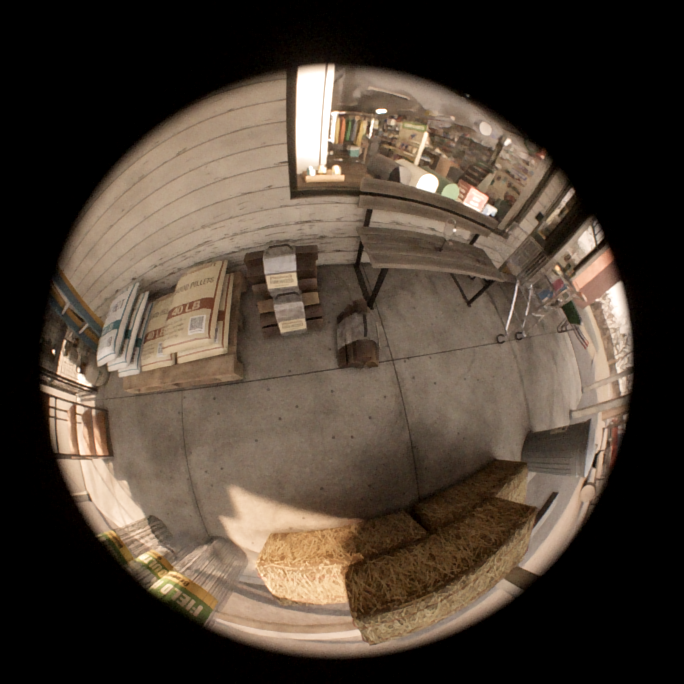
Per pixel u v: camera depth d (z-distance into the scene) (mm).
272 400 1015
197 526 666
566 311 1325
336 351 1139
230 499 792
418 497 877
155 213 454
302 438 962
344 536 666
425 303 1329
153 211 432
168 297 898
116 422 772
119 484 562
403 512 784
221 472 844
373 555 491
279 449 931
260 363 1078
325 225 1004
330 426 995
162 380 839
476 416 1064
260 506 804
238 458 887
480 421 1054
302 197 789
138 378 814
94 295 533
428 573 272
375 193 751
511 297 1573
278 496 839
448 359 1187
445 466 946
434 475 926
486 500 543
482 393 1124
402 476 922
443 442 998
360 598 232
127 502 520
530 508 272
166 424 880
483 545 272
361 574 365
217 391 999
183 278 801
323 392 1053
